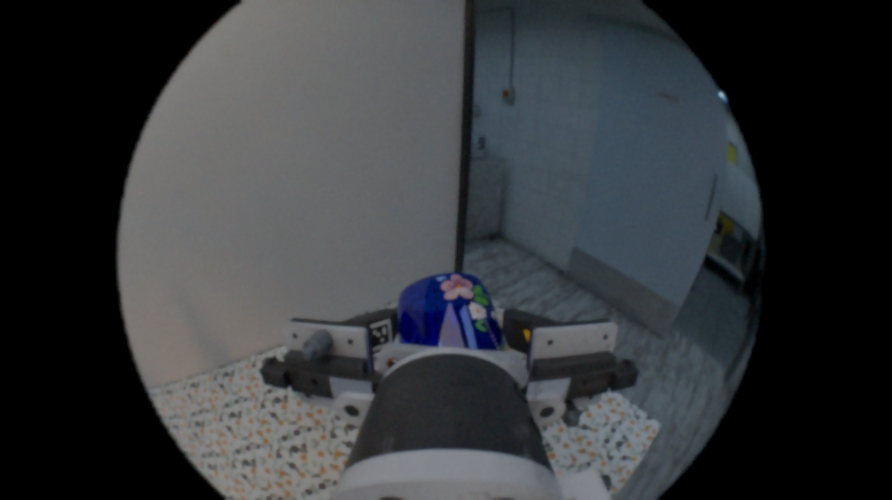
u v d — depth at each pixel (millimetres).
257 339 532
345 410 89
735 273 1835
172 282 349
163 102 184
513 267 2329
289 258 514
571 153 1873
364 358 113
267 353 550
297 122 408
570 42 1449
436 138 600
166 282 337
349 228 574
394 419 55
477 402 59
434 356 82
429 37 461
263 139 383
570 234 2122
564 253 2227
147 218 266
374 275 671
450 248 792
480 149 2282
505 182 2544
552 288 2079
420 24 433
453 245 794
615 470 314
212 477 206
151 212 271
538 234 2410
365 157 523
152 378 311
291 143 419
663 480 580
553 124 1905
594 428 410
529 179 2300
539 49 1689
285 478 304
